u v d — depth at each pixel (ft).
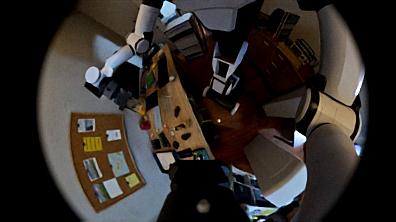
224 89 1.723
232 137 3.431
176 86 1.780
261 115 2.888
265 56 1.811
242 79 2.990
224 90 1.741
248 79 3.377
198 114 2.539
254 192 1.350
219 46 1.006
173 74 1.867
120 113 1.409
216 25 0.437
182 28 2.014
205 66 4.259
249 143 2.939
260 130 2.973
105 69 0.384
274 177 0.690
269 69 2.013
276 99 1.878
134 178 0.827
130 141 1.395
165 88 1.914
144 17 0.280
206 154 1.301
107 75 0.442
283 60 1.148
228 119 3.590
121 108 0.643
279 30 0.657
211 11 0.276
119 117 1.316
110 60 0.349
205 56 4.334
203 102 4.098
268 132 2.793
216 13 0.285
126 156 1.028
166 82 1.868
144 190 0.800
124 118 1.499
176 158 1.515
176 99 1.739
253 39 1.748
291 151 1.944
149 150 1.845
